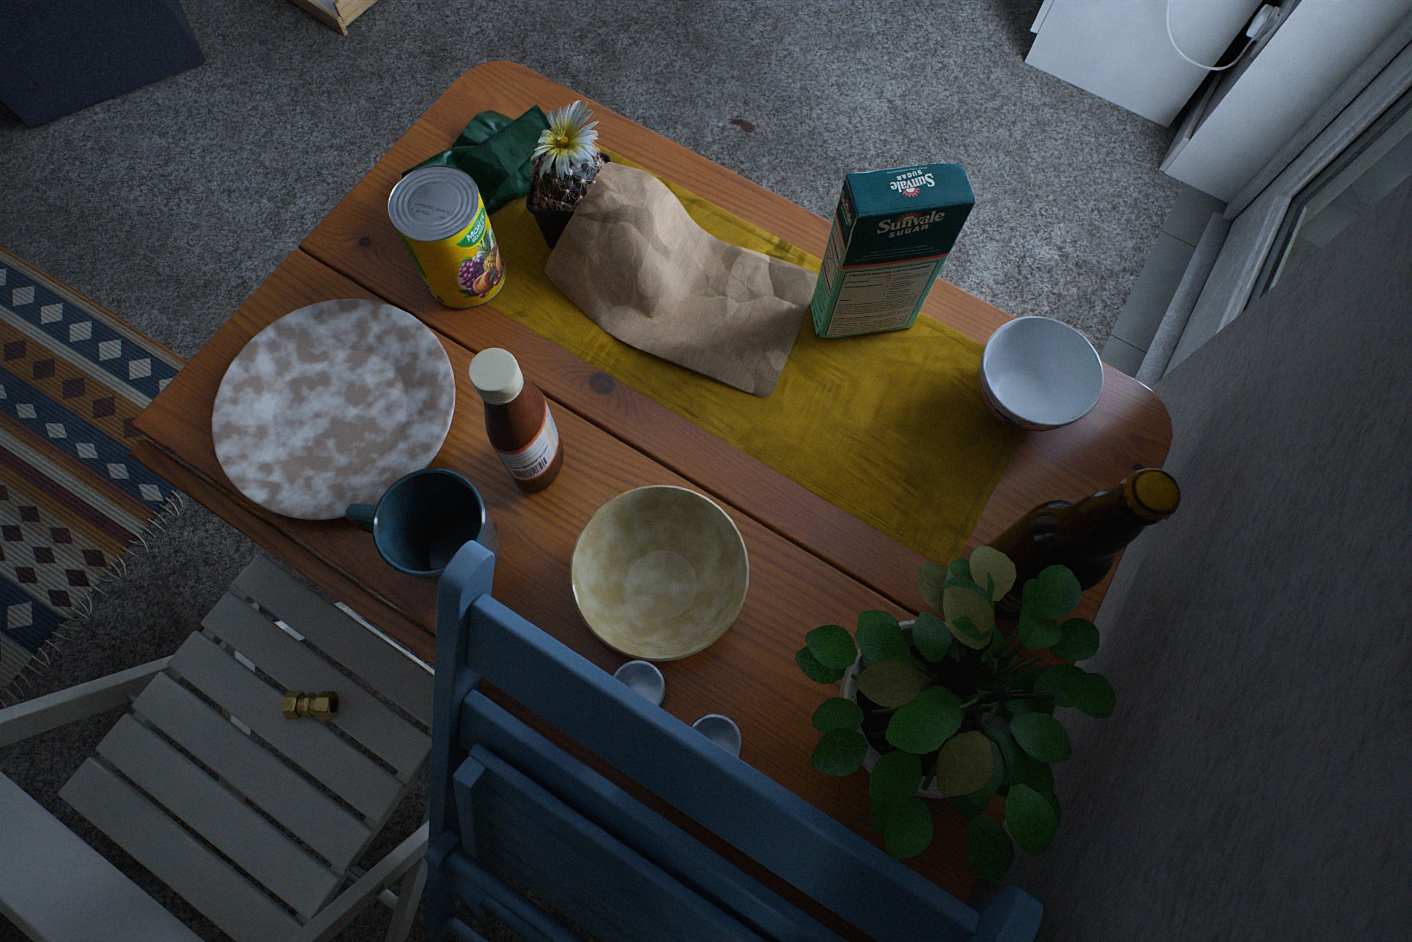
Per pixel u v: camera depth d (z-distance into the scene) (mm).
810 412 698
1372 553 396
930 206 560
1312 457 500
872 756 528
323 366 697
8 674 1319
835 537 660
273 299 727
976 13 1869
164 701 881
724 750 480
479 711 591
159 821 839
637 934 713
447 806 726
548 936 727
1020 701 475
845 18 1855
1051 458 688
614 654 625
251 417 674
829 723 502
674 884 574
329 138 1712
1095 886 463
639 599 633
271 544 673
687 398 700
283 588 927
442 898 940
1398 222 564
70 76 1649
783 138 1732
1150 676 542
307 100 1746
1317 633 402
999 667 492
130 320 1553
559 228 713
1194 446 697
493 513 662
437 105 808
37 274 1583
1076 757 579
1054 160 1725
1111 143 1744
